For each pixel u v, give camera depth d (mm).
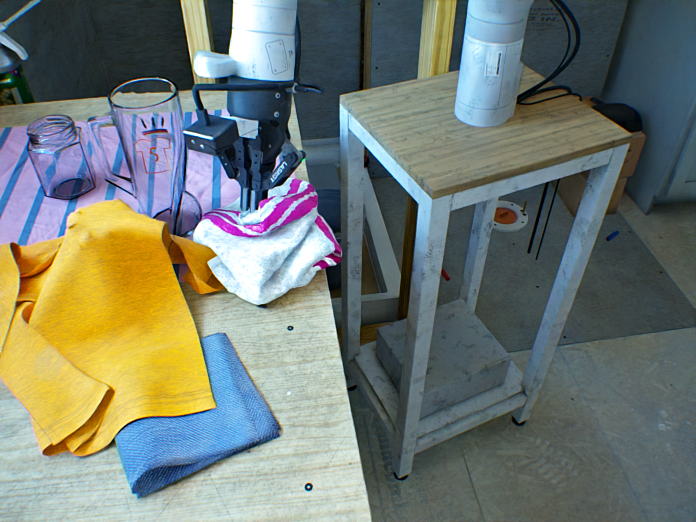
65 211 805
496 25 864
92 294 619
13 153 915
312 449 545
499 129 972
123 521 492
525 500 1392
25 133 960
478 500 1393
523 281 1937
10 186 848
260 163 699
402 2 1904
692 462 1462
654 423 1547
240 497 510
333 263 723
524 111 1018
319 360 622
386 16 1927
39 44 1416
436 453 1484
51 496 507
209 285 699
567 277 1174
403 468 1380
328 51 2104
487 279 1943
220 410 567
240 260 664
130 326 631
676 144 1993
